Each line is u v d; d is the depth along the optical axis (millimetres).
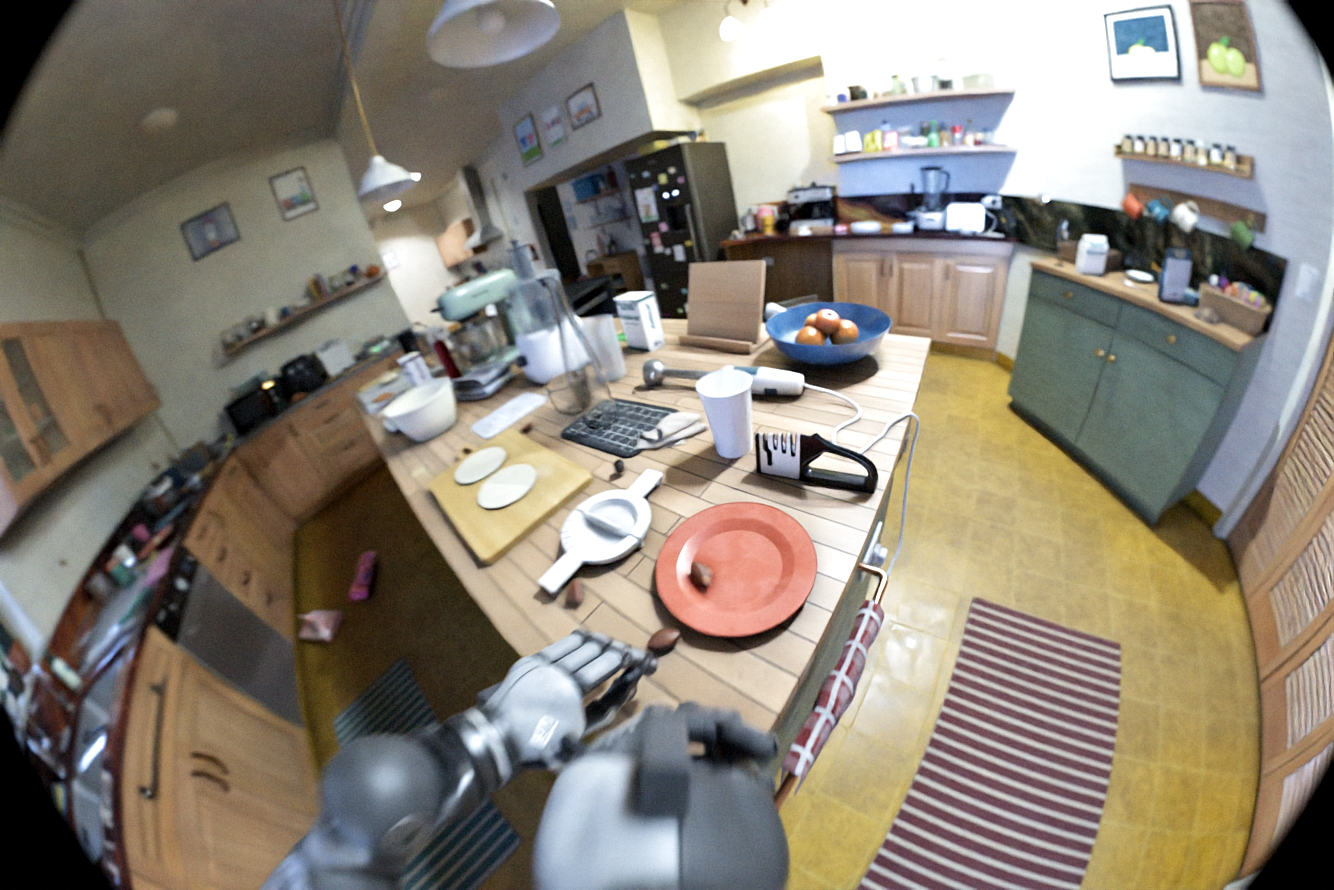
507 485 662
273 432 2070
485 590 486
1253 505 546
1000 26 1132
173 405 1649
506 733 189
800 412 701
